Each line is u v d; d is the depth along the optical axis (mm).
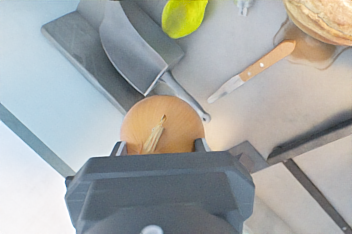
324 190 642
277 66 479
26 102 450
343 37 339
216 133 642
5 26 453
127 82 579
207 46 499
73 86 518
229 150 657
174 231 106
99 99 549
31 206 417
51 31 490
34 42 483
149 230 97
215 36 480
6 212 389
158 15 487
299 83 487
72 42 515
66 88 507
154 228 97
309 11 330
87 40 538
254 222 707
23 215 405
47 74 487
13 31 461
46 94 478
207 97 580
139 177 169
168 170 175
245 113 574
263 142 610
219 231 119
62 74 508
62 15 535
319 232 758
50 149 461
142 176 170
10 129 423
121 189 157
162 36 481
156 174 172
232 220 152
